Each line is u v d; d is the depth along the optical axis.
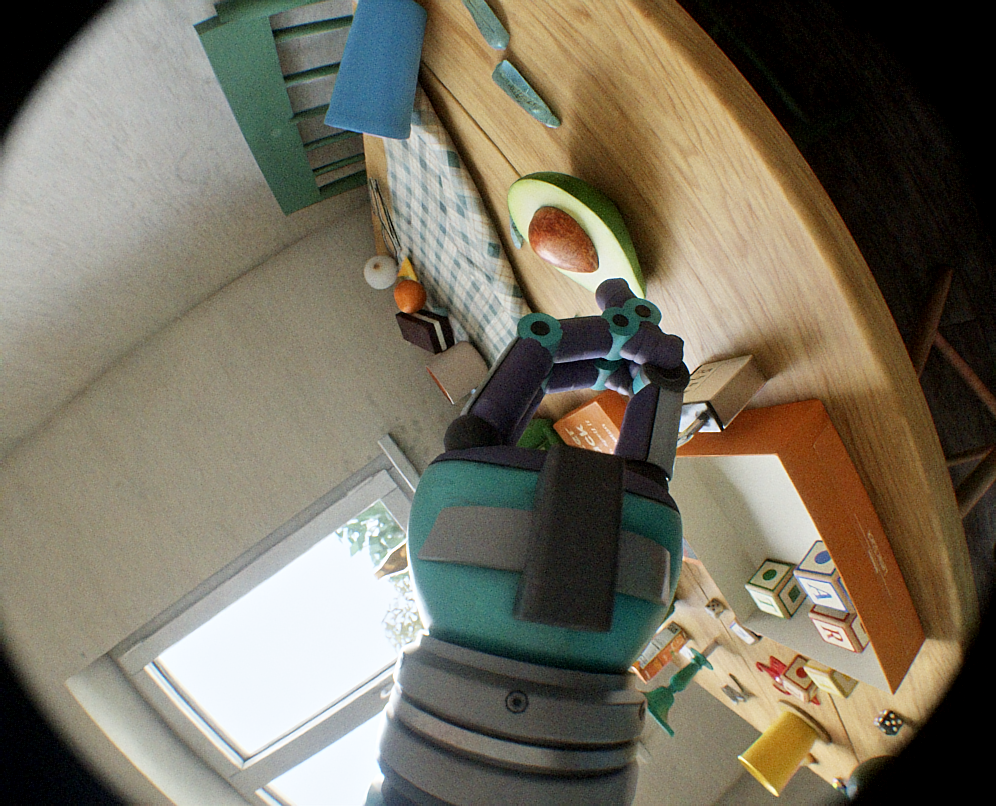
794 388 0.186
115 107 0.322
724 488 0.290
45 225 0.369
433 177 0.387
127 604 0.691
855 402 0.156
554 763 0.052
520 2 0.166
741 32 0.532
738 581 0.305
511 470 0.089
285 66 0.432
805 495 0.163
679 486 0.307
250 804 0.817
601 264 0.226
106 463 0.714
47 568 0.649
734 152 0.140
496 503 0.083
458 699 0.060
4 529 0.628
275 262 0.845
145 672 0.791
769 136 0.132
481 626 0.070
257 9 0.282
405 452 0.873
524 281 0.375
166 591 0.718
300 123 0.547
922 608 0.166
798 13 0.438
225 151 0.498
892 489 0.157
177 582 0.727
